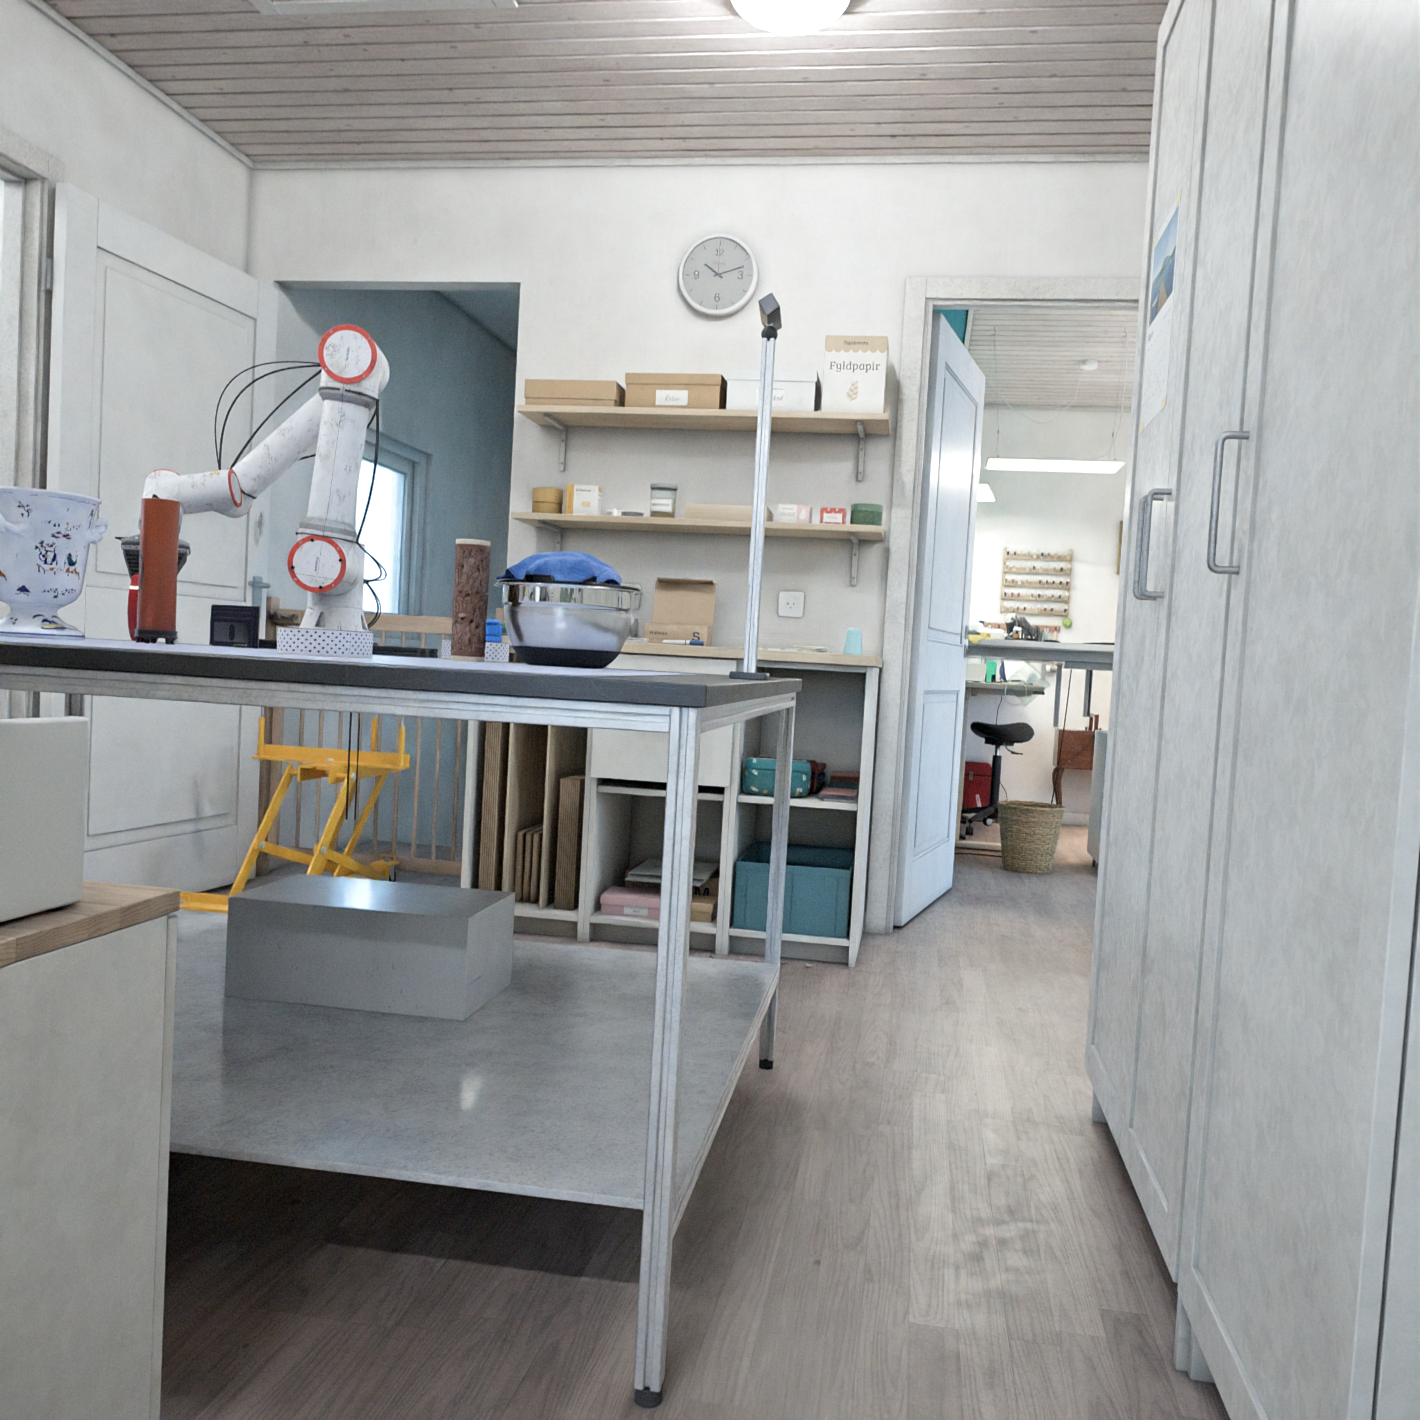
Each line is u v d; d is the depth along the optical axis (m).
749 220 4.124
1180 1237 1.600
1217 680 1.575
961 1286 1.774
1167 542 1.966
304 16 3.340
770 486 4.146
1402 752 0.960
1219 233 1.765
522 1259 1.780
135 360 3.684
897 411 4.069
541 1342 1.569
